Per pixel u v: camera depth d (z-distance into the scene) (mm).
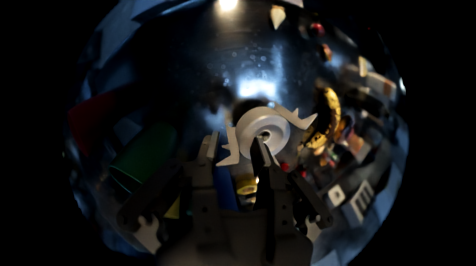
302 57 97
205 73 98
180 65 87
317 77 115
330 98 115
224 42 81
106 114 54
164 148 90
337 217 148
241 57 94
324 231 135
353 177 238
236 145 101
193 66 91
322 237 117
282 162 222
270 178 58
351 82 121
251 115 101
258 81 113
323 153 265
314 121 167
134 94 86
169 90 100
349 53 75
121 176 54
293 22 64
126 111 93
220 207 104
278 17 56
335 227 117
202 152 72
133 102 91
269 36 80
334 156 250
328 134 151
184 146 149
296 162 241
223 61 94
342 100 150
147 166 59
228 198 122
